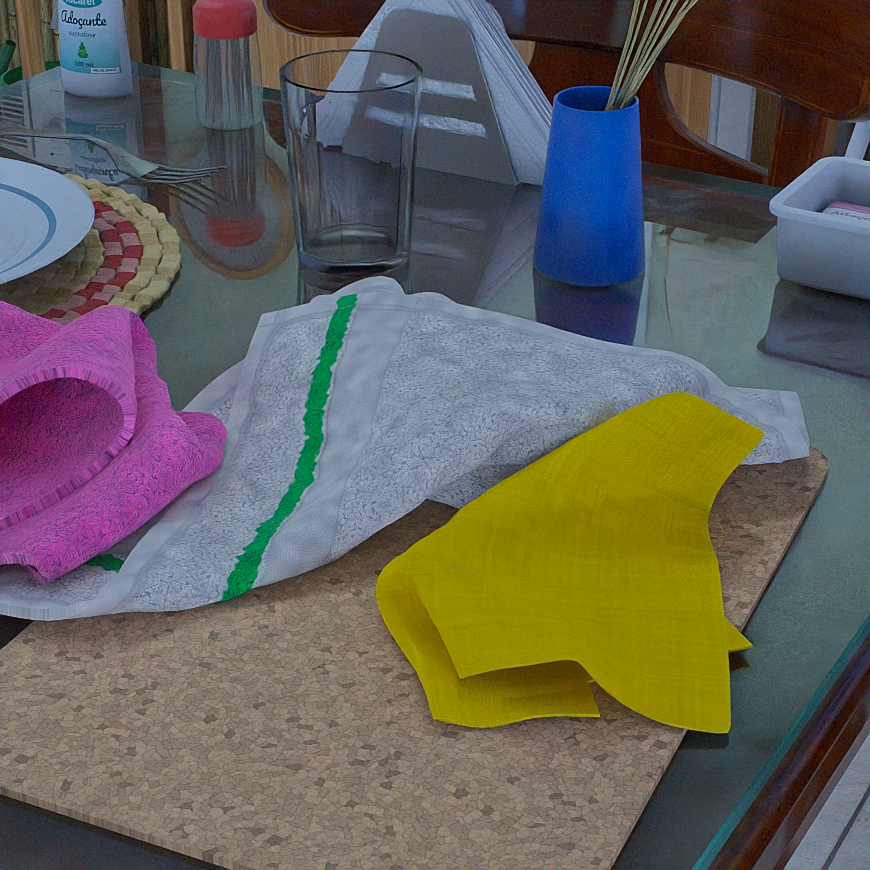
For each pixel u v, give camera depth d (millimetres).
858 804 1776
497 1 1244
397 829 540
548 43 1247
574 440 674
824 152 1162
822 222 866
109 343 730
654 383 715
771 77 1150
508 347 736
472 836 537
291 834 538
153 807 548
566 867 526
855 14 1083
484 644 591
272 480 703
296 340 760
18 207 940
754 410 720
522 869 525
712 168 1204
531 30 1244
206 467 696
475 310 757
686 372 730
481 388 694
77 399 743
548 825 542
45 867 544
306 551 653
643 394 707
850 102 1090
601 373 722
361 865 526
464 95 1008
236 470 710
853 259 871
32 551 638
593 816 545
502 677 601
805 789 588
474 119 1008
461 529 655
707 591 644
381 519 661
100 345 725
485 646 590
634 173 878
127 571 637
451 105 1011
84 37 1126
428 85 1016
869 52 1071
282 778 560
